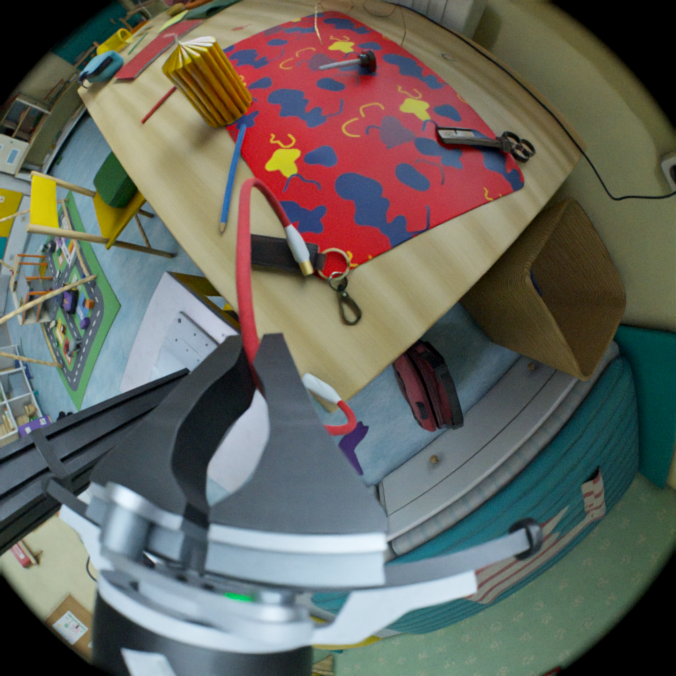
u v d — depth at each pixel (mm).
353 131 204
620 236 278
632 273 292
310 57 187
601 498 369
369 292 227
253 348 100
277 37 180
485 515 464
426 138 197
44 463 100
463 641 437
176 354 409
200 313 404
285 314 237
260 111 206
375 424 895
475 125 187
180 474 60
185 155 222
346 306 231
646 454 348
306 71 192
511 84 163
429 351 607
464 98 182
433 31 156
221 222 223
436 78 179
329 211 219
